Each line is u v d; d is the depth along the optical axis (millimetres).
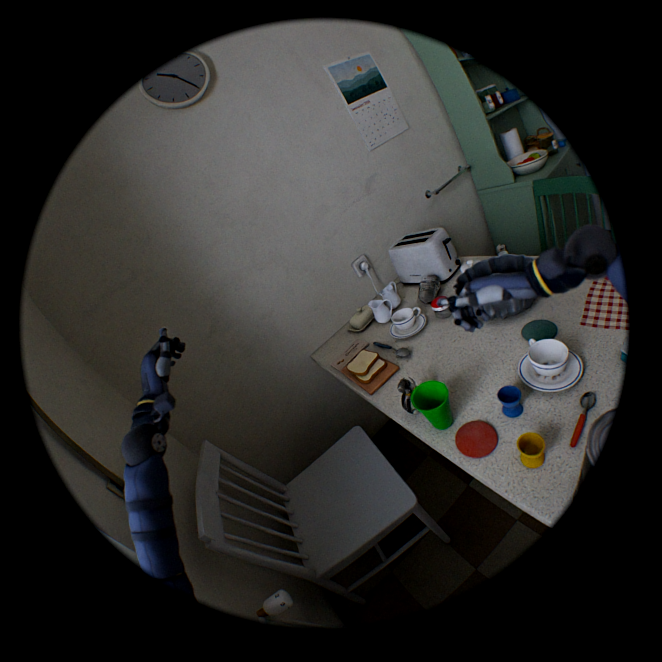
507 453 488
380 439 1531
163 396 388
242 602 582
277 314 1129
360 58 1062
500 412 562
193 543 647
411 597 857
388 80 1152
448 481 1165
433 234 1060
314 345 1237
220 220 963
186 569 541
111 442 677
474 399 625
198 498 675
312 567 762
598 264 273
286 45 920
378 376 859
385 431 1537
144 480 363
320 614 794
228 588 596
